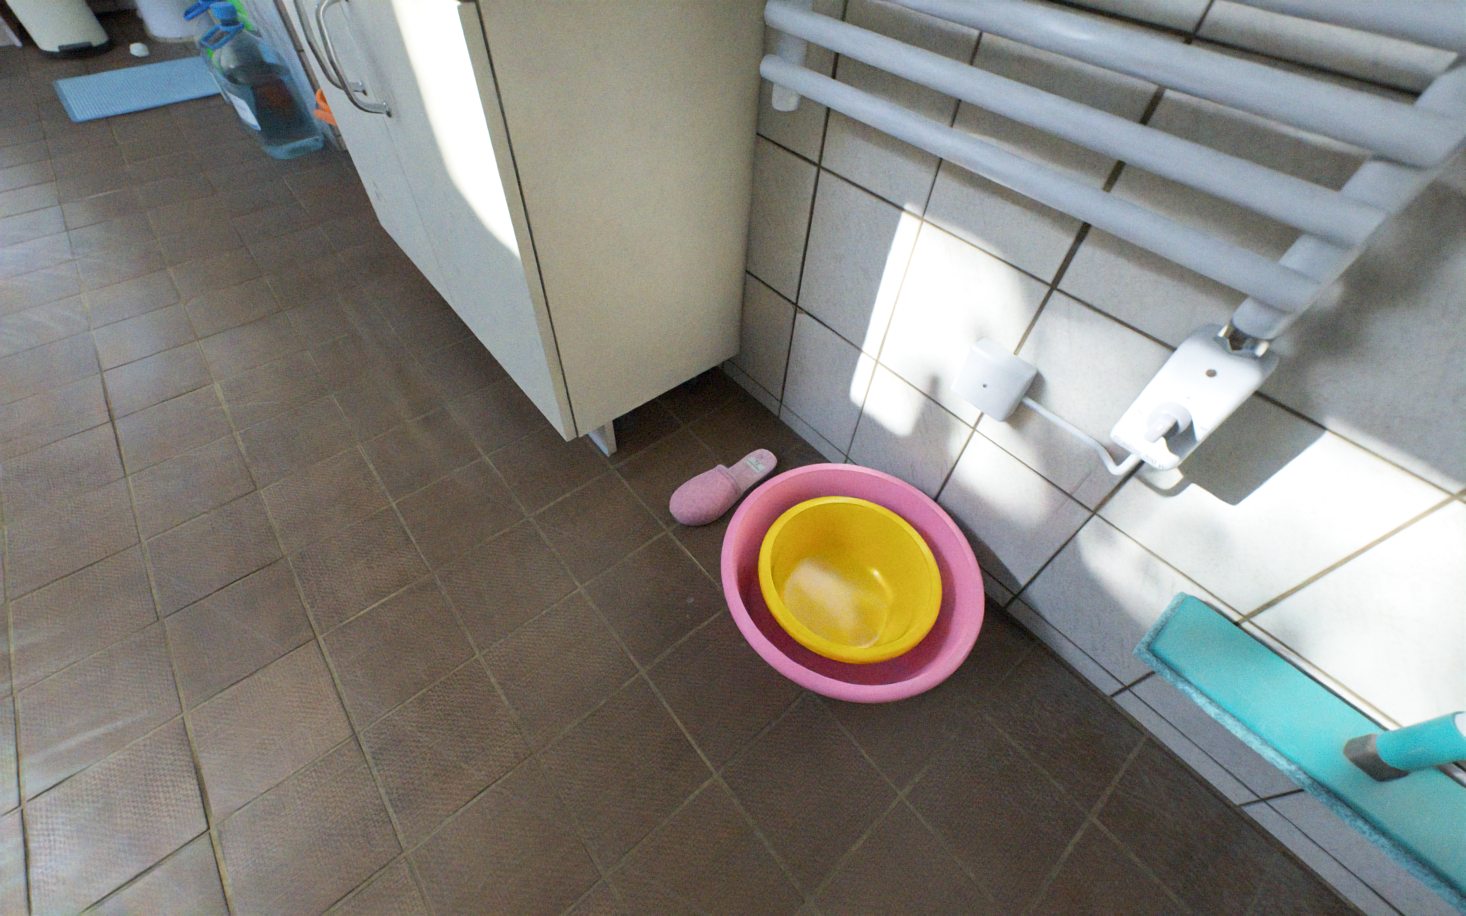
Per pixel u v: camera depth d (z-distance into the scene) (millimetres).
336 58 718
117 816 644
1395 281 387
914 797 681
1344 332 418
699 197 769
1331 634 519
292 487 931
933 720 736
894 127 507
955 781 693
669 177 718
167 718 709
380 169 1011
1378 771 472
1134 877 639
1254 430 490
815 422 976
